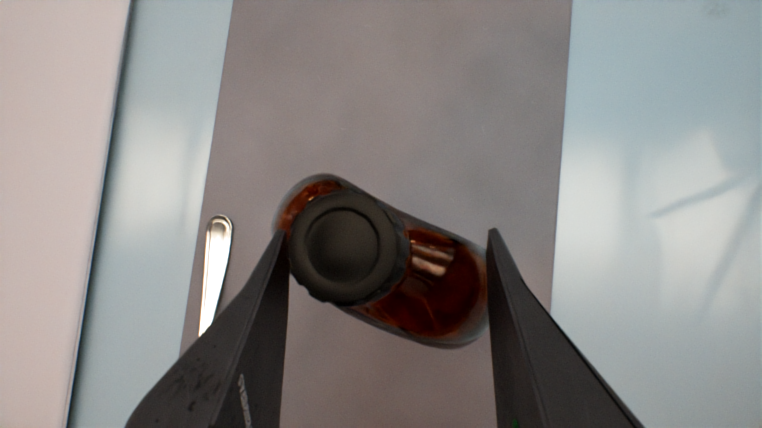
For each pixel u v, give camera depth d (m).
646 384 0.316
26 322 0.382
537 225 0.338
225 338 0.136
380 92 0.368
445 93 0.360
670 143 0.333
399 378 0.340
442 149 0.355
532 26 0.357
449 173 0.352
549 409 0.117
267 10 0.392
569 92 0.348
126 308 0.380
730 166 0.325
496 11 0.362
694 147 0.330
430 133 0.358
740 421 0.305
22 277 0.388
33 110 0.406
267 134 0.379
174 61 0.401
